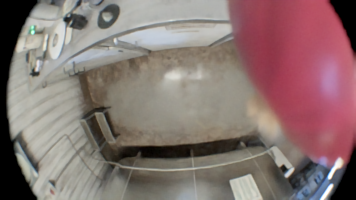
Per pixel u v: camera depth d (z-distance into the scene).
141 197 0.612
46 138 0.380
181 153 1.499
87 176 0.779
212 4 0.182
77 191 0.497
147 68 1.092
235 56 1.053
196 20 0.207
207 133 1.378
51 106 0.516
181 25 0.353
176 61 1.075
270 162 0.765
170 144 1.435
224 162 0.920
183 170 0.896
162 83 1.150
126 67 1.078
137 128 1.343
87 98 1.115
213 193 0.631
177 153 1.498
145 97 1.200
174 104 1.233
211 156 1.047
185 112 1.268
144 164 0.977
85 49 0.218
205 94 1.198
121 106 1.235
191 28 0.401
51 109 0.511
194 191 0.674
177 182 0.772
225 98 1.216
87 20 0.171
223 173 0.801
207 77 1.134
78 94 0.945
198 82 1.152
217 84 1.161
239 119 1.319
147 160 1.047
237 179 0.705
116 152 1.527
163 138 1.397
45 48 0.156
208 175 0.811
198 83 1.156
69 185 0.435
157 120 1.301
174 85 1.160
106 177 1.126
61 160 0.490
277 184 0.502
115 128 1.350
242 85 1.165
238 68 1.098
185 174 0.851
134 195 0.621
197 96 1.204
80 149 0.819
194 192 0.665
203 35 0.539
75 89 0.894
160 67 1.092
